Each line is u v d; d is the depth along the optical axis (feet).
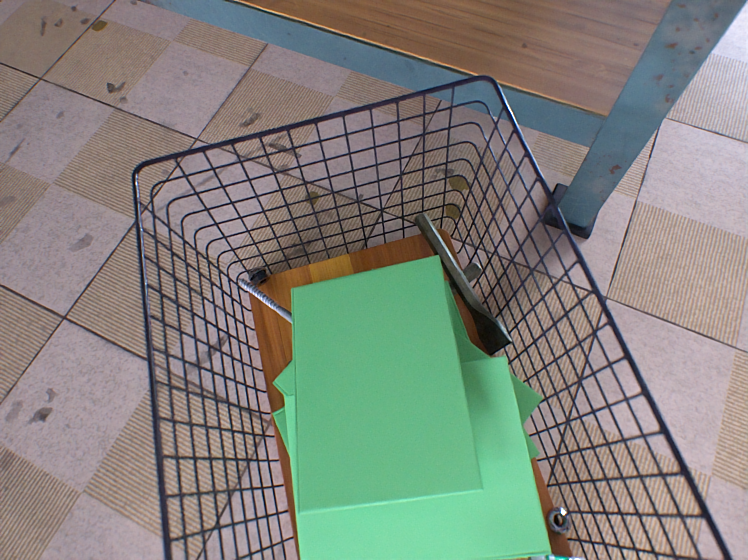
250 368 1.949
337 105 2.464
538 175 1.345
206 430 1.363
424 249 2.060
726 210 2.134
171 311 2.061
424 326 1.620
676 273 2.029
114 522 1.749
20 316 2.082
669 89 1.369
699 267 2.035
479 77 1.485
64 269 2.162
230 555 1.691
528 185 2.229
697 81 2.424
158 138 2.430
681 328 1.936
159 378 1.949
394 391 1.555
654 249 2.076
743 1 1.107
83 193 2.319
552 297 2.011
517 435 1.475
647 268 2.043
